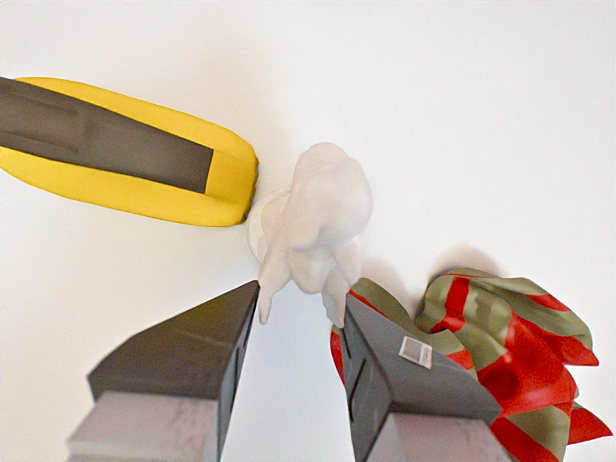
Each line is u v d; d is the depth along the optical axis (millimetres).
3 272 146
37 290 150
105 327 158
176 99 150
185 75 150
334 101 164
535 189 193
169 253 159
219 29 150
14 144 75
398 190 177
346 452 192
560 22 181
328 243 54
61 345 155
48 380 156
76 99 78
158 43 146
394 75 168
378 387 53
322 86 162
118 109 113
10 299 148
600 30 187
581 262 206
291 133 162
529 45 180
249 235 152
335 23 159
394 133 172
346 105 165
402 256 182
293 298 174
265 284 75
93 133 79
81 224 150
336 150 66
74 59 141
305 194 51
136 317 160
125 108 113
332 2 157
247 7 151
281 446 184
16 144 75
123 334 160
